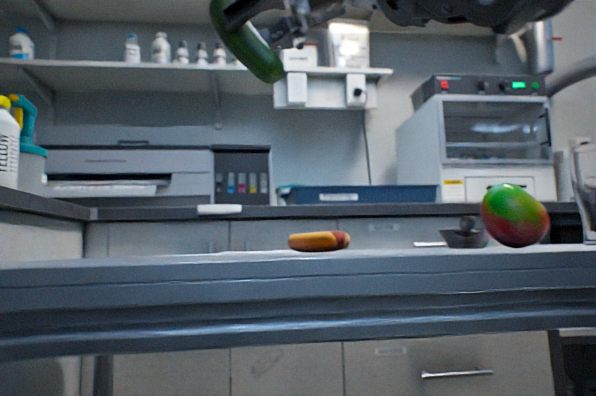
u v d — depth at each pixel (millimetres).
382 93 1914
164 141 1772
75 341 270
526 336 1177
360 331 294
